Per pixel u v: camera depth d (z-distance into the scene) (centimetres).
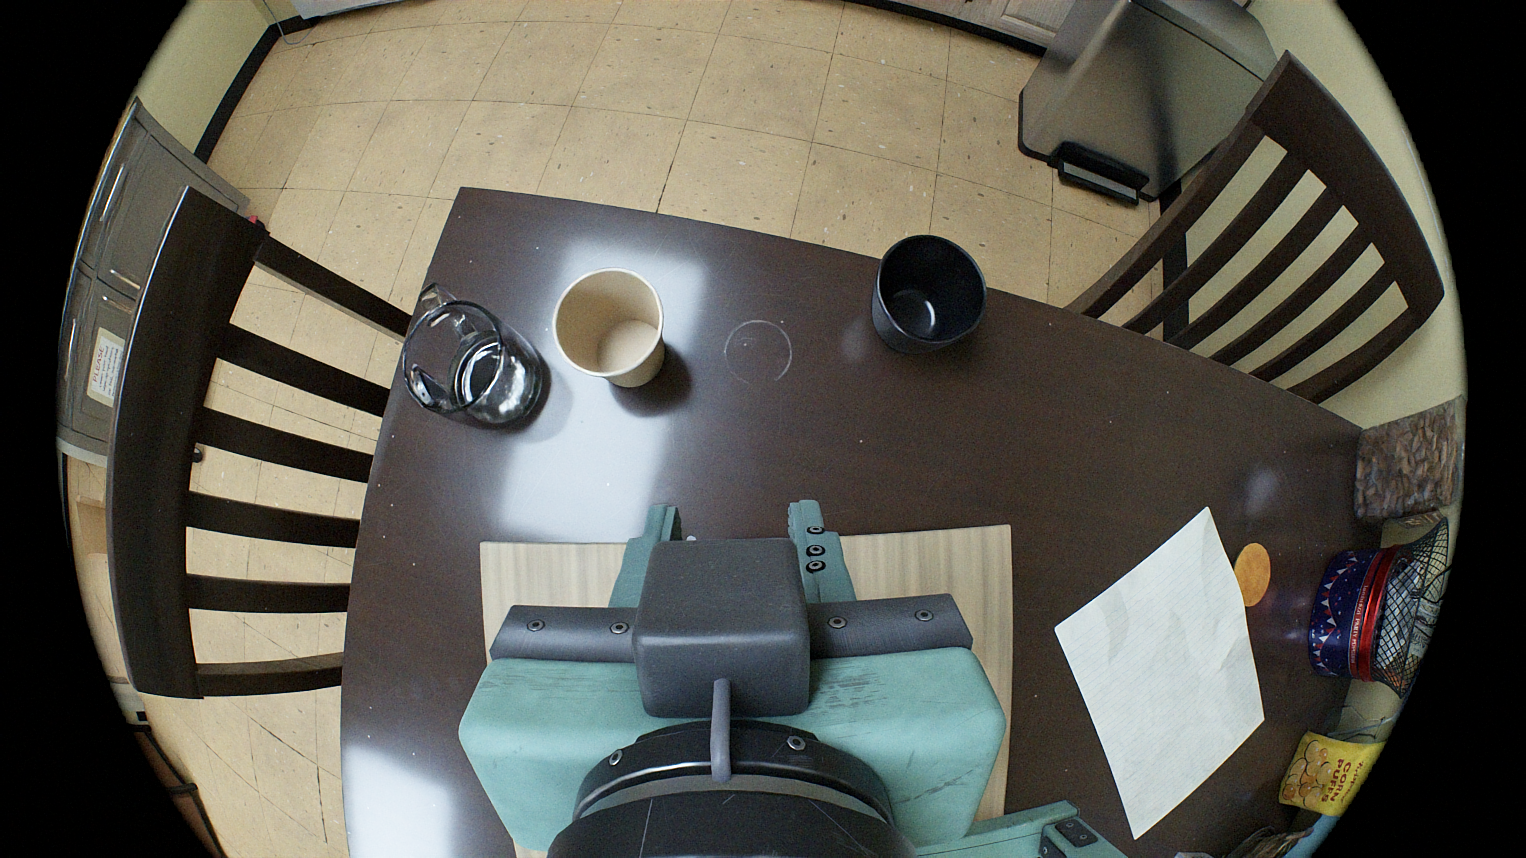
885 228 134.9
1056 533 49.4
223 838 97.6
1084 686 47.1
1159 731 46.2
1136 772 45.5
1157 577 48.7
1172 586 48.6
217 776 105.1
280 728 111.8
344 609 54.5
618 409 50.6
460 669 46.7
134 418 28.3
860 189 136.4
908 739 10.4
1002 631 47.0
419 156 137.3
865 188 136.5
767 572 12.1
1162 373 51.9
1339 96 57.6
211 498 38.2
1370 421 58.8
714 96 140.2
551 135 138.0
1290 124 39.3
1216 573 48.7
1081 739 46.3
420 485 49.2
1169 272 133.0
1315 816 37.3
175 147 81.3
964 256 44.7
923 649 12.9
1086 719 46.6
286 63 145.8
